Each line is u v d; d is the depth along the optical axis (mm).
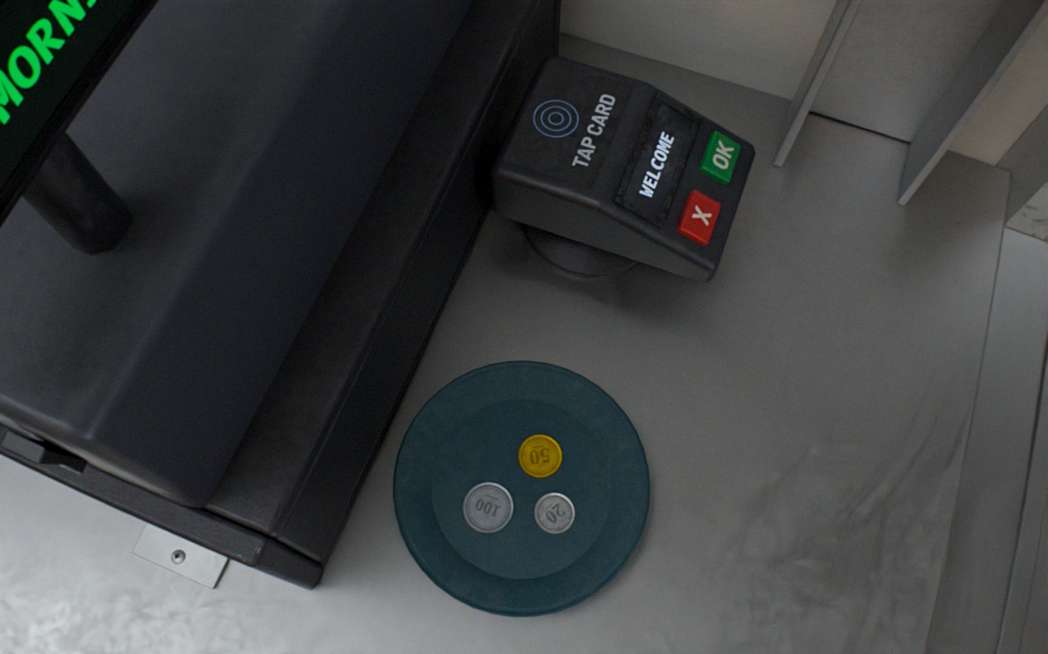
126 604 427
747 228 509
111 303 261
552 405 463
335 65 319
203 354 297
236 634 422
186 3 309
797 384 470
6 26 188
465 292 494
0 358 254
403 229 391
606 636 420
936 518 441
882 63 483
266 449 350
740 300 491
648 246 438
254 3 308
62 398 249
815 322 485
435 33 408
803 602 425
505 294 494
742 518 442
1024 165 515
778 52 516
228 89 293
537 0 453
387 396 433
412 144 409
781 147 508
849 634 419
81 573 433
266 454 350
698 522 441
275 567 356
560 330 484
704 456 455
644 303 491
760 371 474
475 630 422
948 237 506
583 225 443
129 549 438
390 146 401
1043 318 545
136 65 298
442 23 412
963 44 447
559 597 415
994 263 499
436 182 400
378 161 393
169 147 284
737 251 503
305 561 395
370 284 380
